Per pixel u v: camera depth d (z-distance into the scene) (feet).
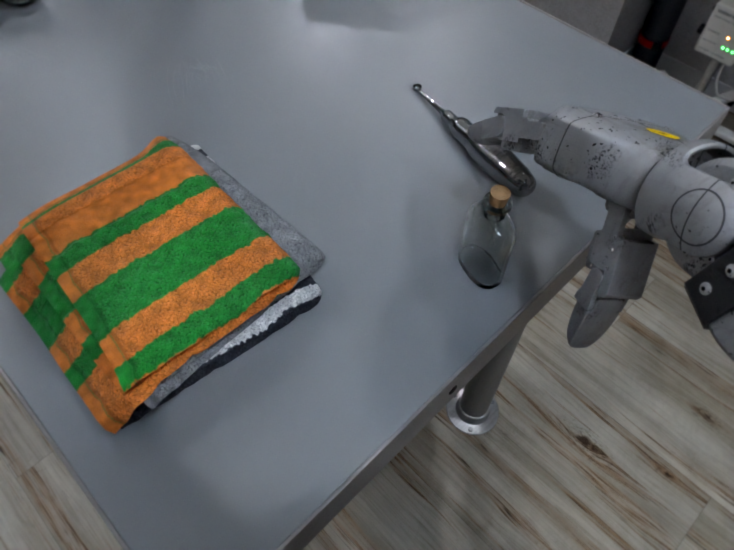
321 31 2.249
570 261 1.665
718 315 0.878
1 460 4.122
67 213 1.550
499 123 1.368
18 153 1.883
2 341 1.516
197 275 1.447
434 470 4.101
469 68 2.134
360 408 1.423
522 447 4.194
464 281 1.627
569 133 1.146
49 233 1.517
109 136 1.929
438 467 4.112
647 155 1.046
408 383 1.459
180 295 1.414
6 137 1.922
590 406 4.366
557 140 1.171
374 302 1.588
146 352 1.333
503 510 3.959
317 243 1.695
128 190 1.597
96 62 2.136
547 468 4.114
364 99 2.038
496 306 1.583
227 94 2.047
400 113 2.000
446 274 1.639
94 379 1.387
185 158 1.676
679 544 3.854
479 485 4.047
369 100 2.035
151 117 1.980
